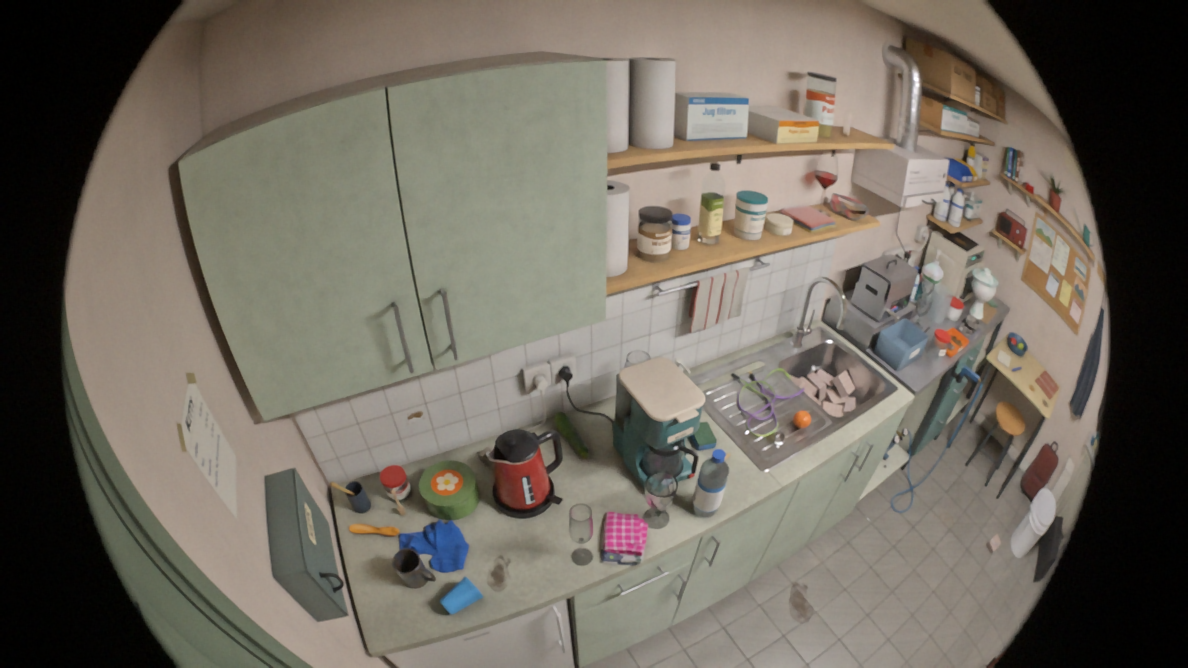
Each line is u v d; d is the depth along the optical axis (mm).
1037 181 1754
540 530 1355
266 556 700
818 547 2172
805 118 1299
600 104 885
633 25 1121
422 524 1357
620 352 1706
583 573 1242
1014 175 1857
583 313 1136
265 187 684
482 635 1201
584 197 981
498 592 1190
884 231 2116
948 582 1807
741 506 1398
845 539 2187
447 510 1343
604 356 1683
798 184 1682
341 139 711
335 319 874
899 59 1459
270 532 759
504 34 1009
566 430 1614
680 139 1243
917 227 2266
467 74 749
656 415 1278
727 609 1959
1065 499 1583
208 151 590
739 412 1721
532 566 1259
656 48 1184
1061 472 1750
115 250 366
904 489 2382
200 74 686
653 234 1317
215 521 543
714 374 1880
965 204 2315
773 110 1354
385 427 1436
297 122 656
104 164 274
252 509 729
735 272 1678
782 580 2048
